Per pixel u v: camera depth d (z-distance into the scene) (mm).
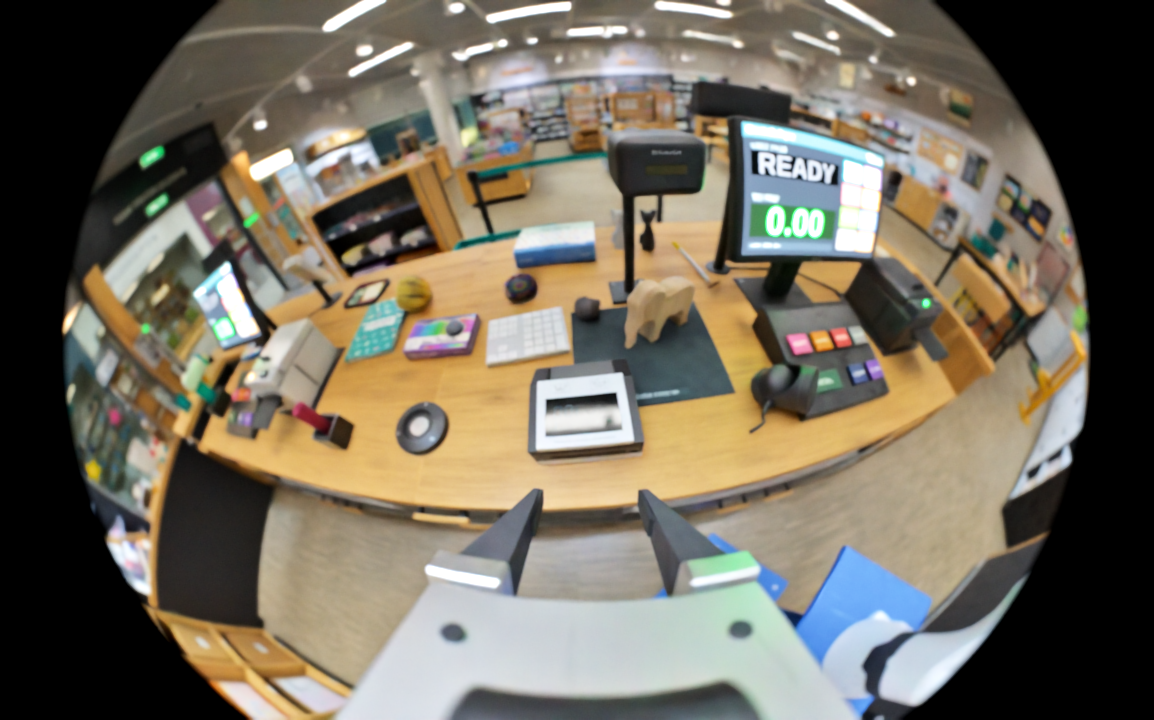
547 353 492
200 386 412
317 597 727
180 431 450
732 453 344
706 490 318
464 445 402
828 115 3974
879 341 408
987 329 1056
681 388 421
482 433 413
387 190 1650
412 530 1057
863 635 125
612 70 5994
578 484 348
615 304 568
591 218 2902
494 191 3517
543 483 354
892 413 313
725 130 3462
